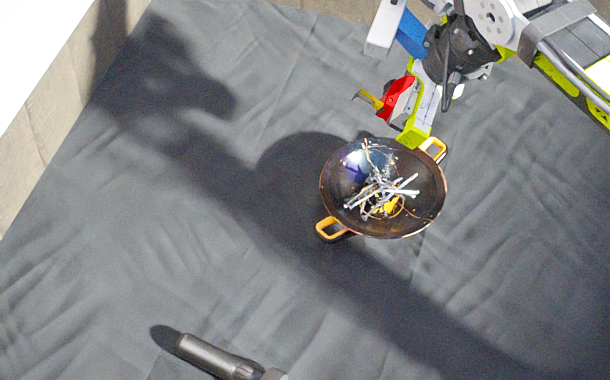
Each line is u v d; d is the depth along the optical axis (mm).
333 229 1235
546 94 1377
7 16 269
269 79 1391
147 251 1213
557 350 1135
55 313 1159
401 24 985
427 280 1191
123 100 1364
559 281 1191
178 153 1308
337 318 1158
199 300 1171
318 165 1297
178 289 1180
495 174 1290
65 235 1227
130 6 1419
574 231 1236
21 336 1141
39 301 1169
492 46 934
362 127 1338
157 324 1151
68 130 1328
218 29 1451
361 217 1205
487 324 1155
